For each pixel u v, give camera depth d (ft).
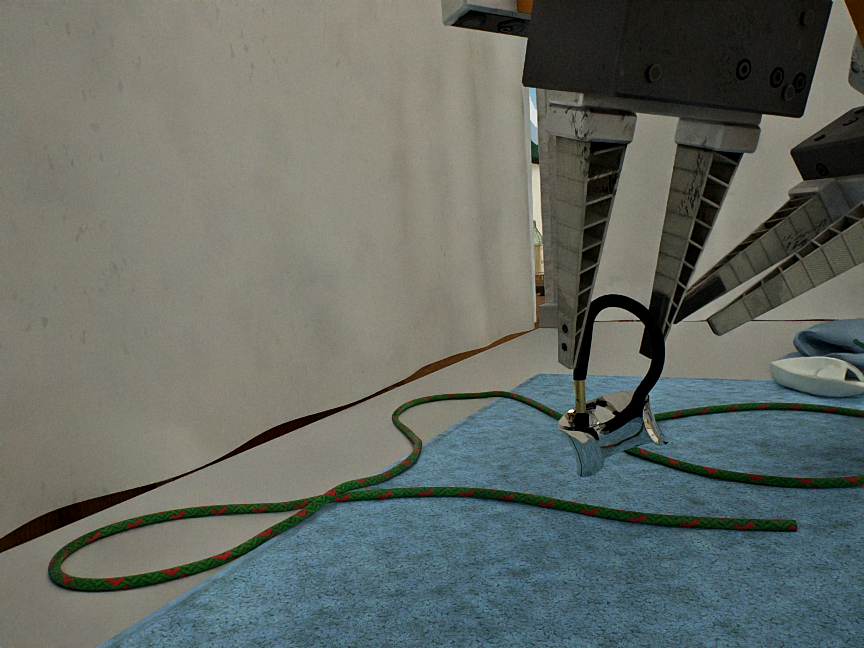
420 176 2.611
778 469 1.267
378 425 1.819
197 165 1.573
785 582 0.866
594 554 0.979
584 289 0.963
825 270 0.980
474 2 1.103
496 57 3.225
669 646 0.749
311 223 1.949
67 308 1.334
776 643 0.740
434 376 2.444
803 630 0.760
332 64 2.002
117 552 1.116
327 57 1.980
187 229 1.531
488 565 0.967
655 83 0.799
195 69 1.577
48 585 1.012
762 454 1.356
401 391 2.227
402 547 1.043
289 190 1.886
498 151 3.263
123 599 0.957
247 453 1.636
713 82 0.838
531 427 1.660
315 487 1.370
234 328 1.700
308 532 1.121
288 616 0.863
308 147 1.927
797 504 1.104
